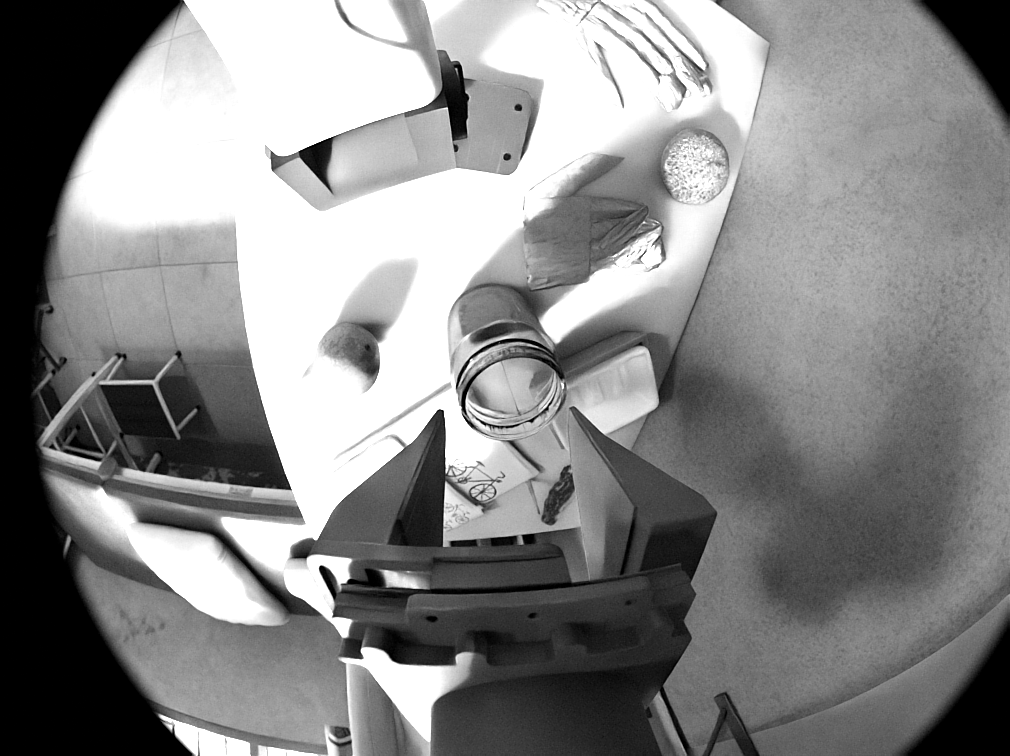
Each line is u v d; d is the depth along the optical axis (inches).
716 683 10.72
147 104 14.49
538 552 2.76
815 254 9.15
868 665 5.24
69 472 11.25
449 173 9.29
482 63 7.62
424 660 2.11
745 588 10.85
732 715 9.06
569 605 2.31
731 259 12.78
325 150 3.84
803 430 9.66
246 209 7.50
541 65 8.07
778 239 10.53
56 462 10.32
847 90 6.47
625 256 12.06
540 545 2.84
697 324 14.78
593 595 2.33
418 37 2.57
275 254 8.64
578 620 2.39
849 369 8.17
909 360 6.29
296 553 24.77
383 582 2.63
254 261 8.45
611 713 2.02
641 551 3.31
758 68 9.20
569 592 2.36
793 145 9.20
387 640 2.06
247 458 47.00
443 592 2.35
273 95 2.20
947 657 2.98
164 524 18.04
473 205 10.06
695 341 14.90
